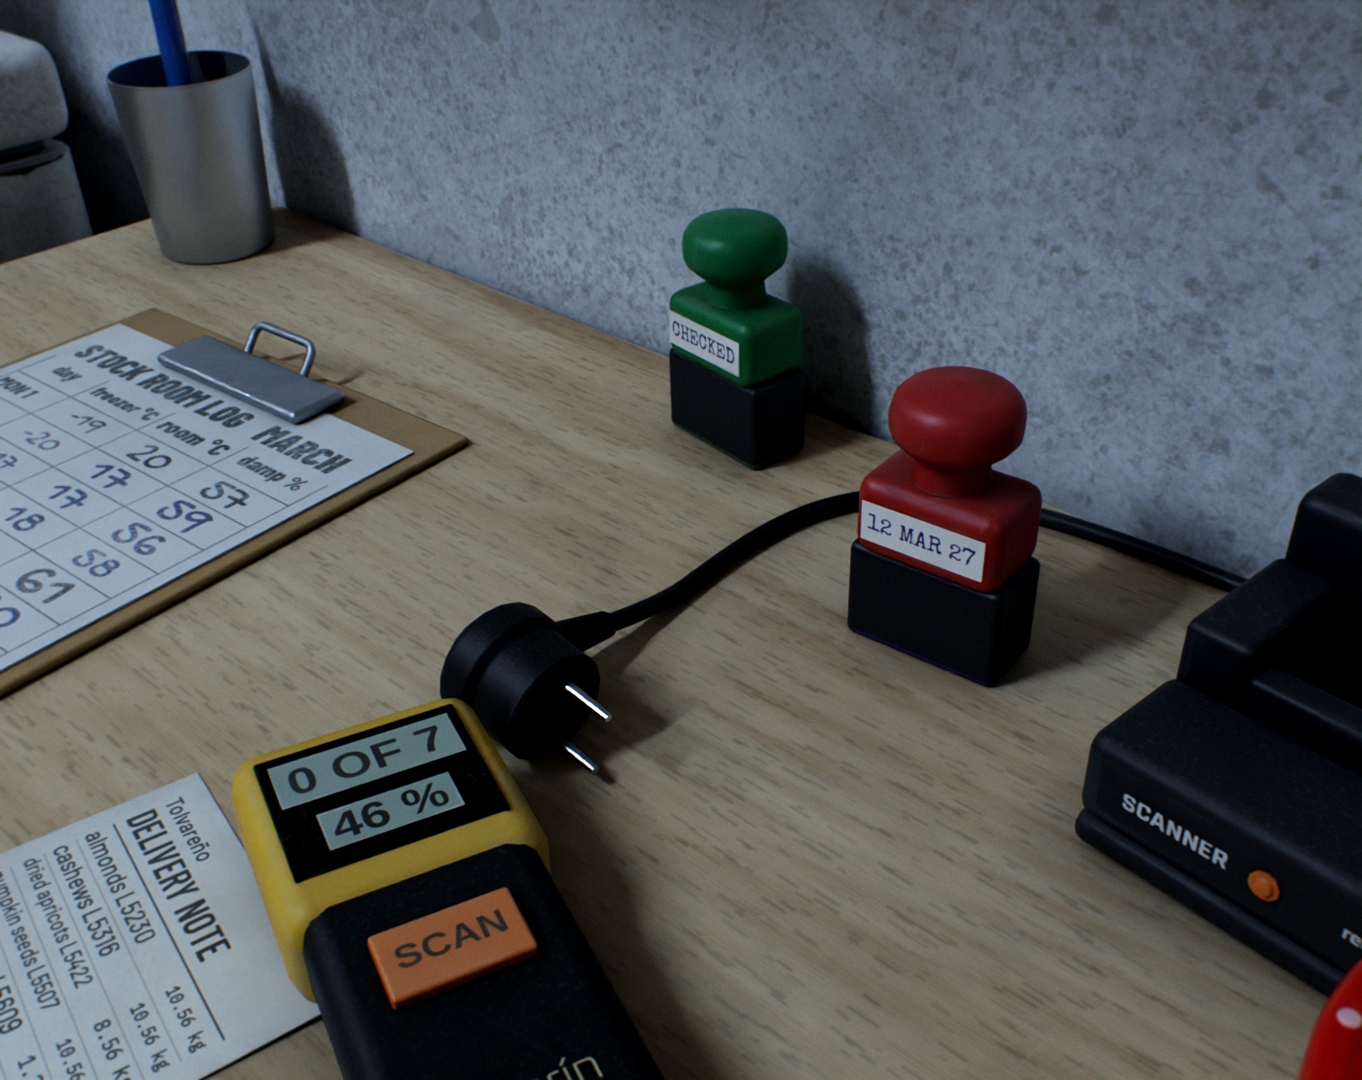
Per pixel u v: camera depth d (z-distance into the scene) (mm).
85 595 485
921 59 485
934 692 438
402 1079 289
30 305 709
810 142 534
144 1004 346
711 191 581
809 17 509
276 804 350
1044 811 393
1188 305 456
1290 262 427
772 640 462
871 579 446
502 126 655
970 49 470
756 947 356
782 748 418
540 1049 295
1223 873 341
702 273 520
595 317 669
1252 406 456
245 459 561
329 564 507
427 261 746
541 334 664
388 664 457
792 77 526
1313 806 334
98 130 949
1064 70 450
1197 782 342
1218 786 340
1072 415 506
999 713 429
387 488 550
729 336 526
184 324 675
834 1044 332
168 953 359
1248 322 444
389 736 369
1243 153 422
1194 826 342
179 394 610
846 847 384
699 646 460
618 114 599
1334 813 332
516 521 527
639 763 414
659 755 417
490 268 710
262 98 788
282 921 326
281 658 461
